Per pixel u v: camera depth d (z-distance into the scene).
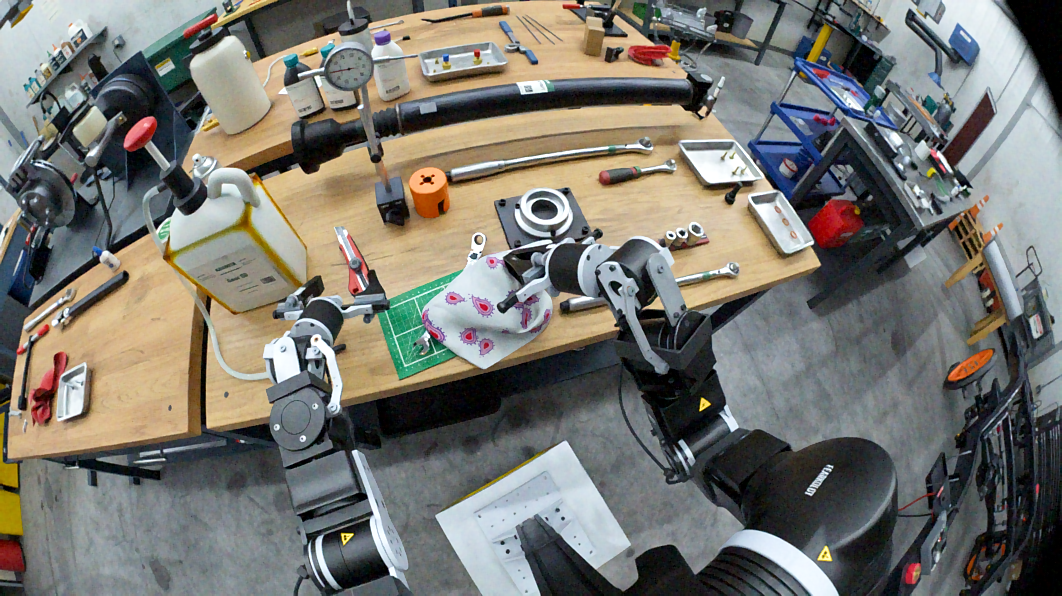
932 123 1.364
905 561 0.520
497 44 0.831
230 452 1.085
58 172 0.533
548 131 0.731
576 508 0.767
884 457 0.114
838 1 1.957
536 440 1.283
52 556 0.806
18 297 1.323
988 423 0.580
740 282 0.574
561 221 0.576
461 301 0.511
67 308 0.549
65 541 0.895
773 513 0.151
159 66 1.425
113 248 0.689
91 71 1.294
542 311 0.526
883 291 1.512
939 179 0.861
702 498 1.158
